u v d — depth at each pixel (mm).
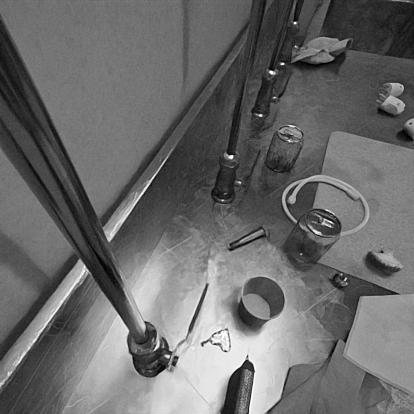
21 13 171
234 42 653
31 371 255
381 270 465
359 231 529
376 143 690
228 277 462
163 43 339
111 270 145
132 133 336
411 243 518
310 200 574
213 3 452
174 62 383
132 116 323
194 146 511
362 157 657
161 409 354
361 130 727
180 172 481
